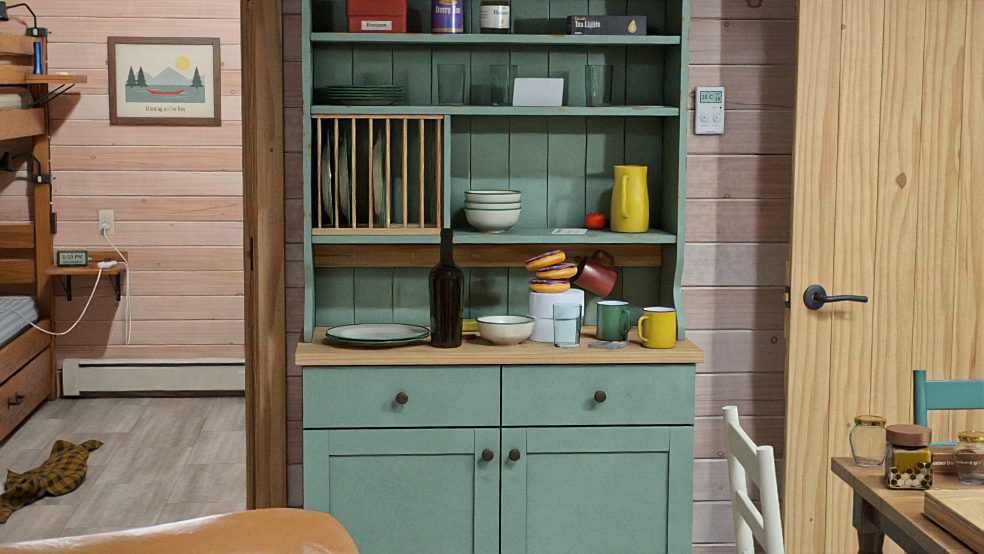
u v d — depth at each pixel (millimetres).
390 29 4080
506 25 4118
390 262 4298
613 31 4132
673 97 4179
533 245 4323
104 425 7184
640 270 4371
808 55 4060
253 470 4509
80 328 7779
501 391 3963
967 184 4243
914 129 4176
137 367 7765
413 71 4256
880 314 4211
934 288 4251
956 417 4319
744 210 4386
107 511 5750
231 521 1817
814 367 4171
